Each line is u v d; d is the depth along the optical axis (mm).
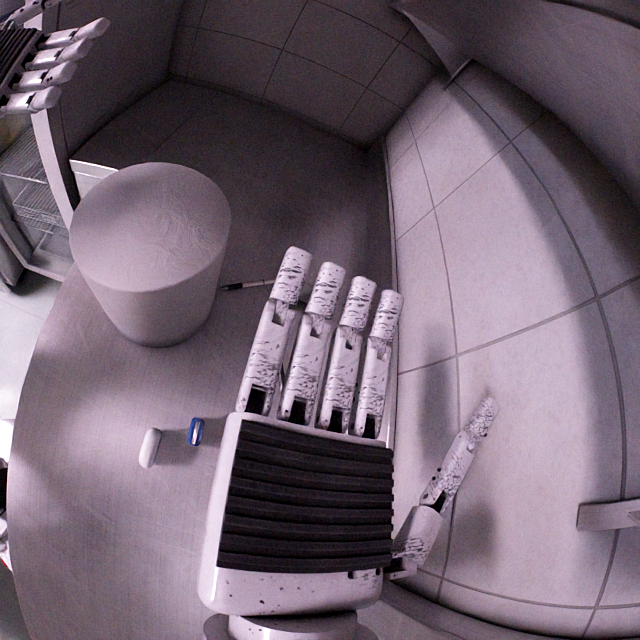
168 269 235
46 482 220
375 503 98
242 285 475
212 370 409
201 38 500
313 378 126
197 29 467
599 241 170
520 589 121
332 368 134
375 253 610
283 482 89
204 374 401
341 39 516
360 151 870
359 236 673
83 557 197
